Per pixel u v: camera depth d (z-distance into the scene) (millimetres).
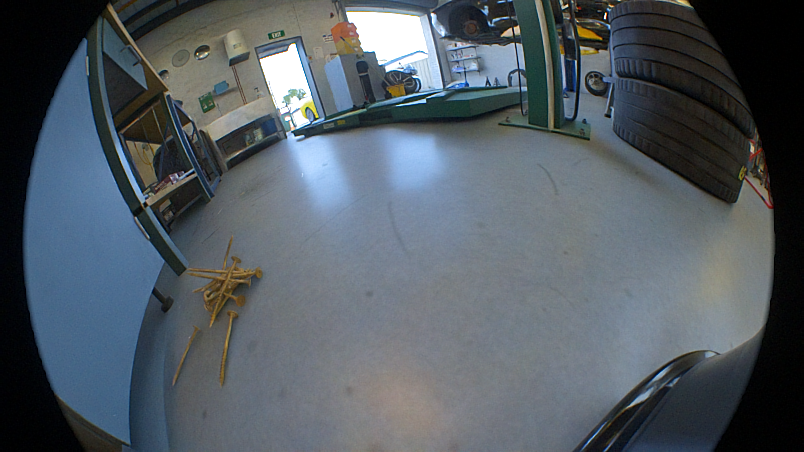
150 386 129
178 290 318
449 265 221
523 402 105
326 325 195
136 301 147
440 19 2408
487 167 385
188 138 1131
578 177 297
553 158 372
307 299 227
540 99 504
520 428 92
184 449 74
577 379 100
